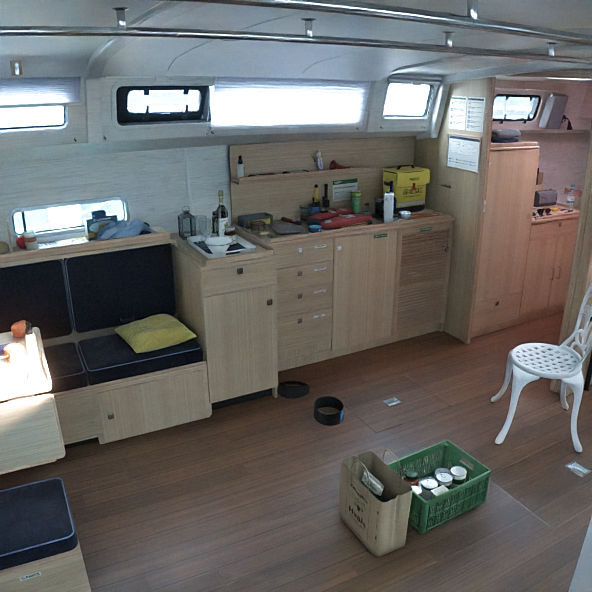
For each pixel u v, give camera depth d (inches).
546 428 121.69
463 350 159.11
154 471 109.62
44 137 107.00
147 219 139.31
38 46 81.35
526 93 168.90
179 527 95.17
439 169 161.85
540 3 46.43
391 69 132.37
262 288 124.64
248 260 120.79
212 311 120.65
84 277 123.13
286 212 155.42
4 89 97.69
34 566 68.25
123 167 135.08
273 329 129.23
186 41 86.08
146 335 119.69
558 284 178.63
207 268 116.94
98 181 133.13
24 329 98.11
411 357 155.58
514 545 89.70
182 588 82.60
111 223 129.75
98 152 122.98
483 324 166.45
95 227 128.02
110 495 102.50
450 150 156.24
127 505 100.08
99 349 121.32
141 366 117.54
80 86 105.45
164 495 102.98
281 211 154.61
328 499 102.25
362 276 149.57
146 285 130.46
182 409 123.55
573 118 184.93
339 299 148.33
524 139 193.19
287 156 150.42
